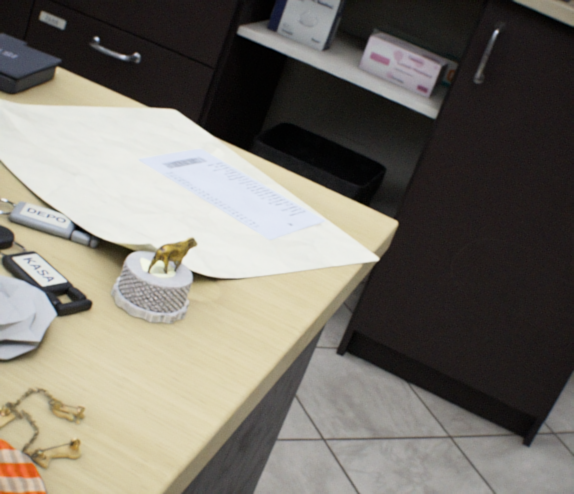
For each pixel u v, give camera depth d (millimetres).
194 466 432
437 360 2011
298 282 616
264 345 529
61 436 400
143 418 432
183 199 670
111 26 2038
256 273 605
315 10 1985
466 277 1933
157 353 485
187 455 419
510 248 1883
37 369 437
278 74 2393
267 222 683
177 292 511
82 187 631
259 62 2208
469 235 1905
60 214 573
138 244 533
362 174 2273
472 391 2059
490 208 1873
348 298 2388
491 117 1818
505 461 1938
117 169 678
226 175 738
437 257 1942
